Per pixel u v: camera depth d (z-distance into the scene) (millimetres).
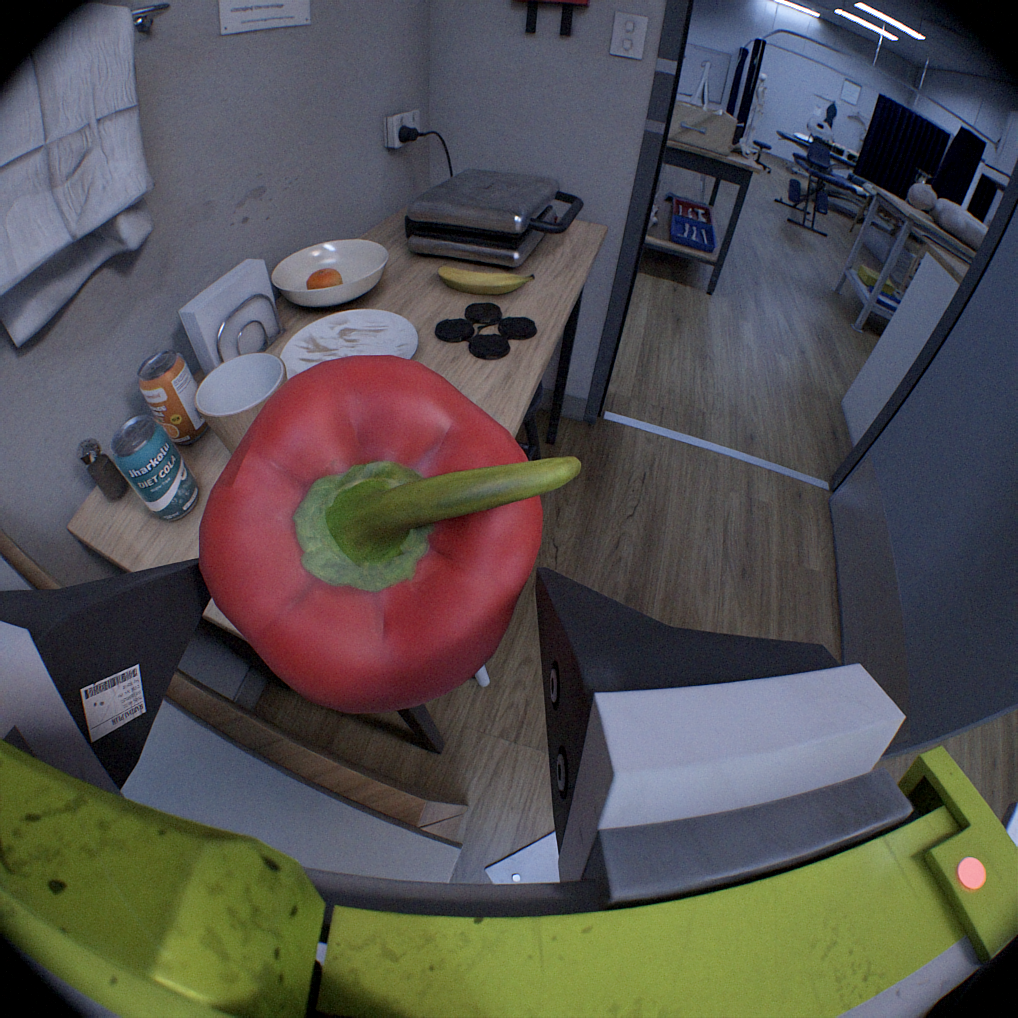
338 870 164
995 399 691
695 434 1650
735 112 6657
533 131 923
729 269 2643
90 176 262
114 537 425
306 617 86
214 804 172
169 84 320
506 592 97
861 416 1676
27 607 51
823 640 1190
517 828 894
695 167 1831
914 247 4871
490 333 670
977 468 743
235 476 86
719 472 1548
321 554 91
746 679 52
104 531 428
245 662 944
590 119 863
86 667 56
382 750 976
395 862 170
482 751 995
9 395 310
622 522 1397
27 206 203
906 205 1886
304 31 456
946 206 1622
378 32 605
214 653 824
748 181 1782
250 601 82
